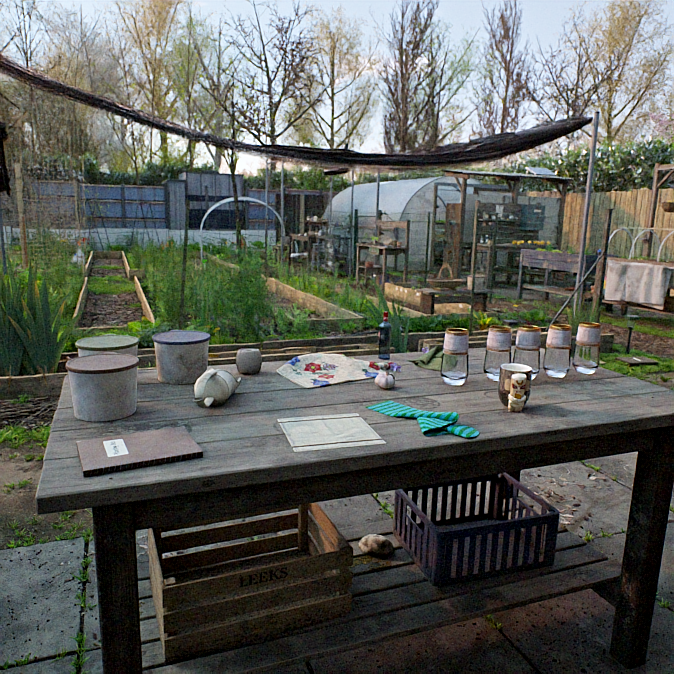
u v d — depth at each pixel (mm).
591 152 5842
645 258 7603
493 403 1474
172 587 1274
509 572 1669
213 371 1377
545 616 1855
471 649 1704
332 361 1761
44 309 3877
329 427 1274
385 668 1624
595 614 1870
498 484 1937
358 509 2504
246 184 21750
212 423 1284
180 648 1311
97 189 17334
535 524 1662
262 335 5158
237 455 1118
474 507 1950
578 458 1438
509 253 11424
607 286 7388
